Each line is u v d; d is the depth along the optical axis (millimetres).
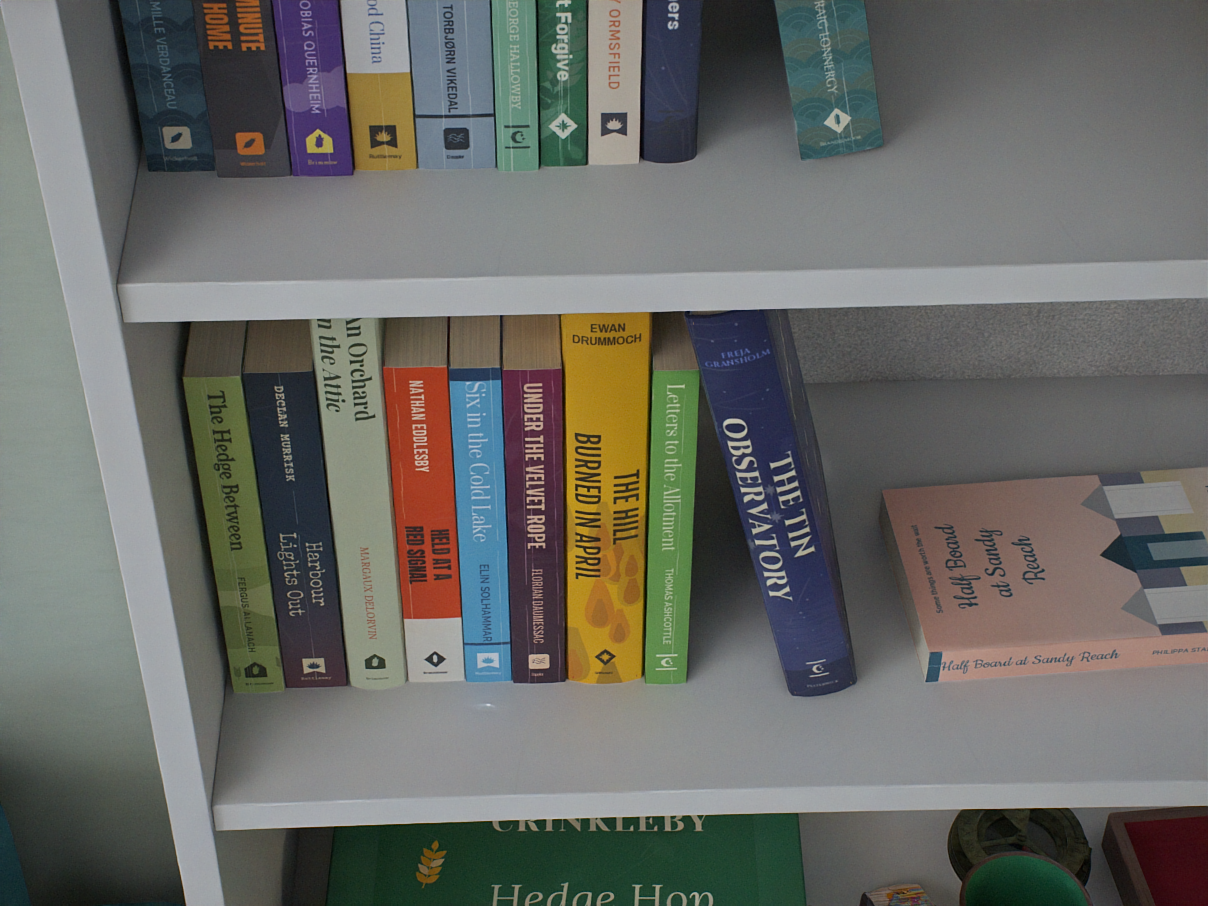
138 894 1553
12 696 1409
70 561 1330
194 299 807
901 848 1356
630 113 840
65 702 1415
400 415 942
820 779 1016
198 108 832
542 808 1015
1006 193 842
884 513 1122
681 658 1045
